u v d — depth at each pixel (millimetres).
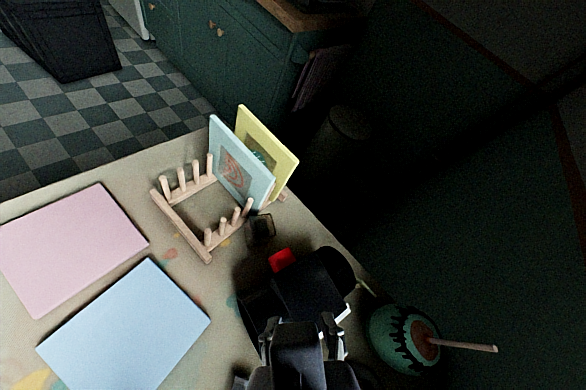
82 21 1203
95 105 1324
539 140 675
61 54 1224
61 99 1269
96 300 233
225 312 276
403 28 1030
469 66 944
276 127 1354
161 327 240
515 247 427
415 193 1202
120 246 265
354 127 1154
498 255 443
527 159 641
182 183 301
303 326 102
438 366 255
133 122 1355
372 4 1058
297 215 387
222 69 1248
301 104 1184
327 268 273
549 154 582
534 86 849
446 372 339
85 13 1190
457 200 766
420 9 957
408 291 568
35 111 1182
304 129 1777
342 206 1596
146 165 339
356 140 1162
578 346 253
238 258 315
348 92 1376
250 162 251
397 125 1275
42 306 217
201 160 377
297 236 366
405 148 1312
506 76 885
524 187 551
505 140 866
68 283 232
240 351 261
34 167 1045
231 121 1588
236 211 275
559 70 774
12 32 1263
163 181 265
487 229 530
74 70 1322
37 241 241
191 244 288
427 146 1222
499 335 325
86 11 1189
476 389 293
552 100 834
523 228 450
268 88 1075
